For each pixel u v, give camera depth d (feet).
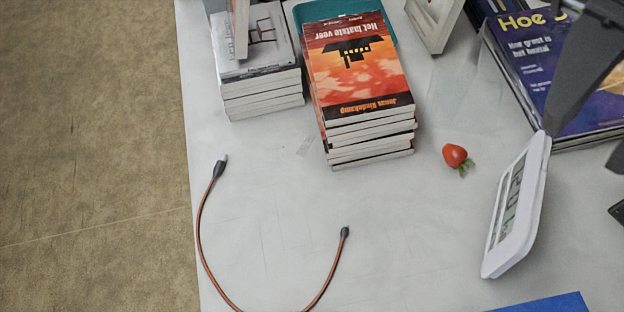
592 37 1.185
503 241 2.395
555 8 1.285
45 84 8.442
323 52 2.967
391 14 3.695
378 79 2.824
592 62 1.163
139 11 9.249
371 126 2.778
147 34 8.903
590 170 2.888
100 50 8.778
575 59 1.175
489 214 2.791
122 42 8.843
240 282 2.692
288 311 2.590
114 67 8.530
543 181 2.383
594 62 1.162
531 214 2.273
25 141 7.821
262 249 2.784
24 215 7.107
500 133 3.070
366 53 2.937
